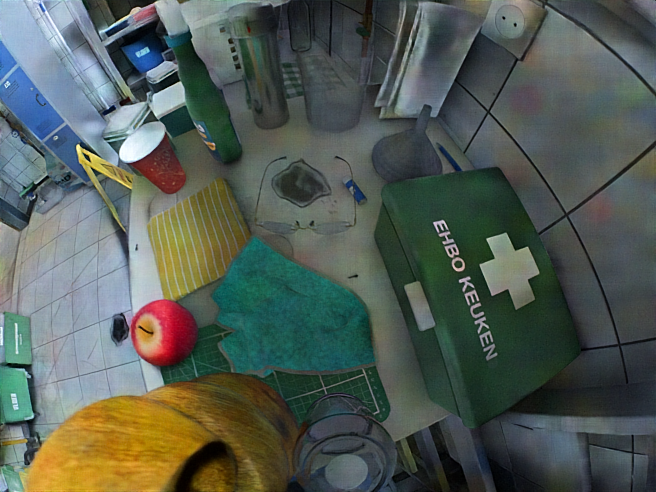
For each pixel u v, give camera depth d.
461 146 0.396
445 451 0.926
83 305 1.192
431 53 0.259
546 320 0.191
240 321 0.269
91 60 0.915
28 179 1.298
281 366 0.262
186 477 0.128
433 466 0.526
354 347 0.282
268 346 0.259
